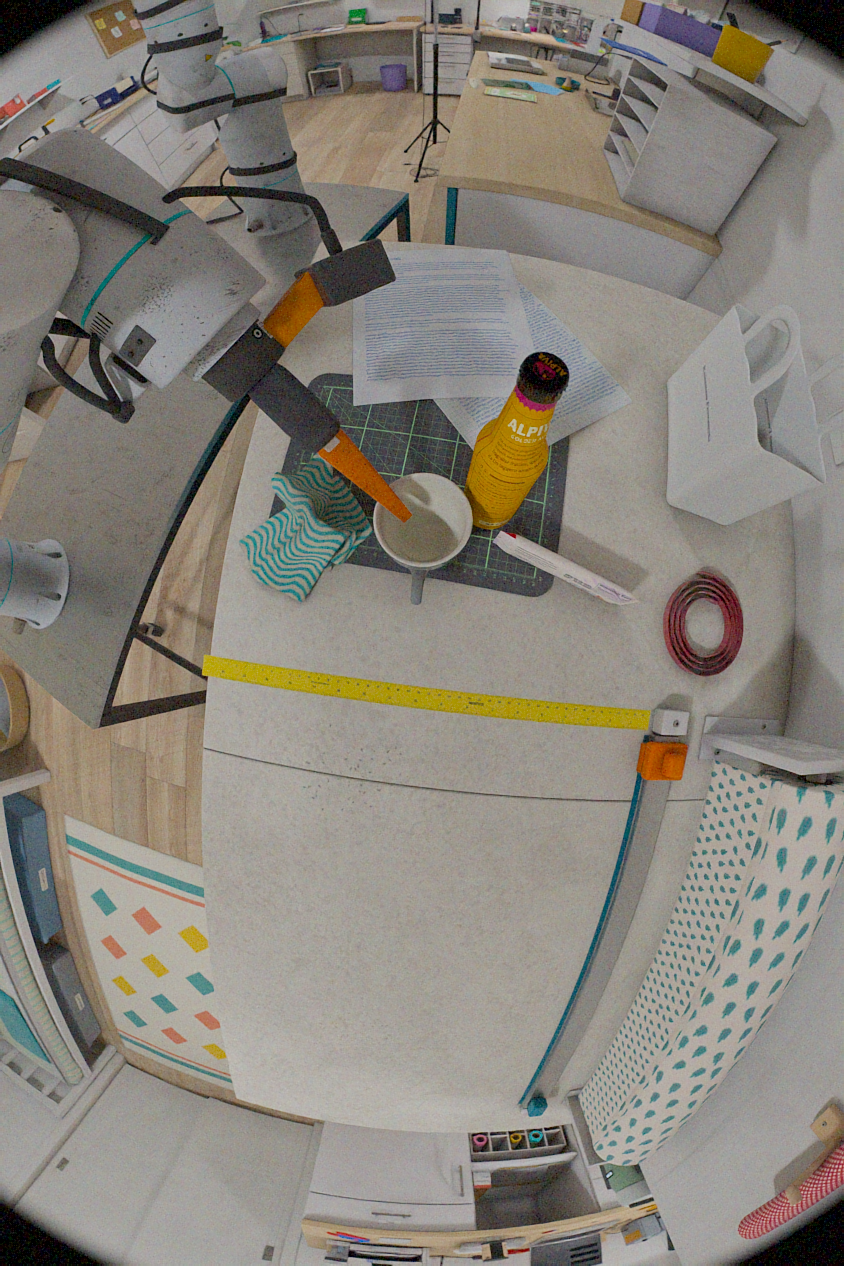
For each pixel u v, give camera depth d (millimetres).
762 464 273
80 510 561
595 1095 326
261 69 204
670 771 358
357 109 1500
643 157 330
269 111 300
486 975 393
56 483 565
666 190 383
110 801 1295
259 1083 382
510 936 396
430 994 392
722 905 299
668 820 400
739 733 399
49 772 1294
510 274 432
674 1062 241
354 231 582
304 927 398
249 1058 385
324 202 590
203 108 235
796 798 252
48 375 1286
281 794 406
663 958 355
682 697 406
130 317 150
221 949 397
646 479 418
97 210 96
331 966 395
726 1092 214
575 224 515
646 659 409
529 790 404
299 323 220
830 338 280
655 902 394
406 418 420
